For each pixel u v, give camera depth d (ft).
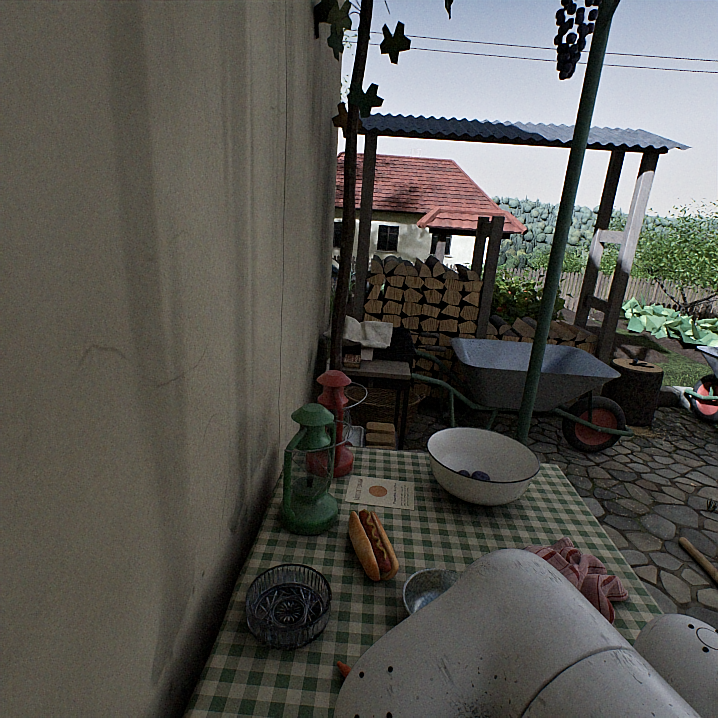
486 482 2.887
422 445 9.249
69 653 1.206
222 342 2.252
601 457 9.235
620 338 17.093
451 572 2.369
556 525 3.044
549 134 8.963
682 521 7.322
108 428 1.306
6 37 0.858
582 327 11.463
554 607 0.759
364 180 9.377
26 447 0.993
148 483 1.581
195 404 1.960
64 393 1.103
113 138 1.219
